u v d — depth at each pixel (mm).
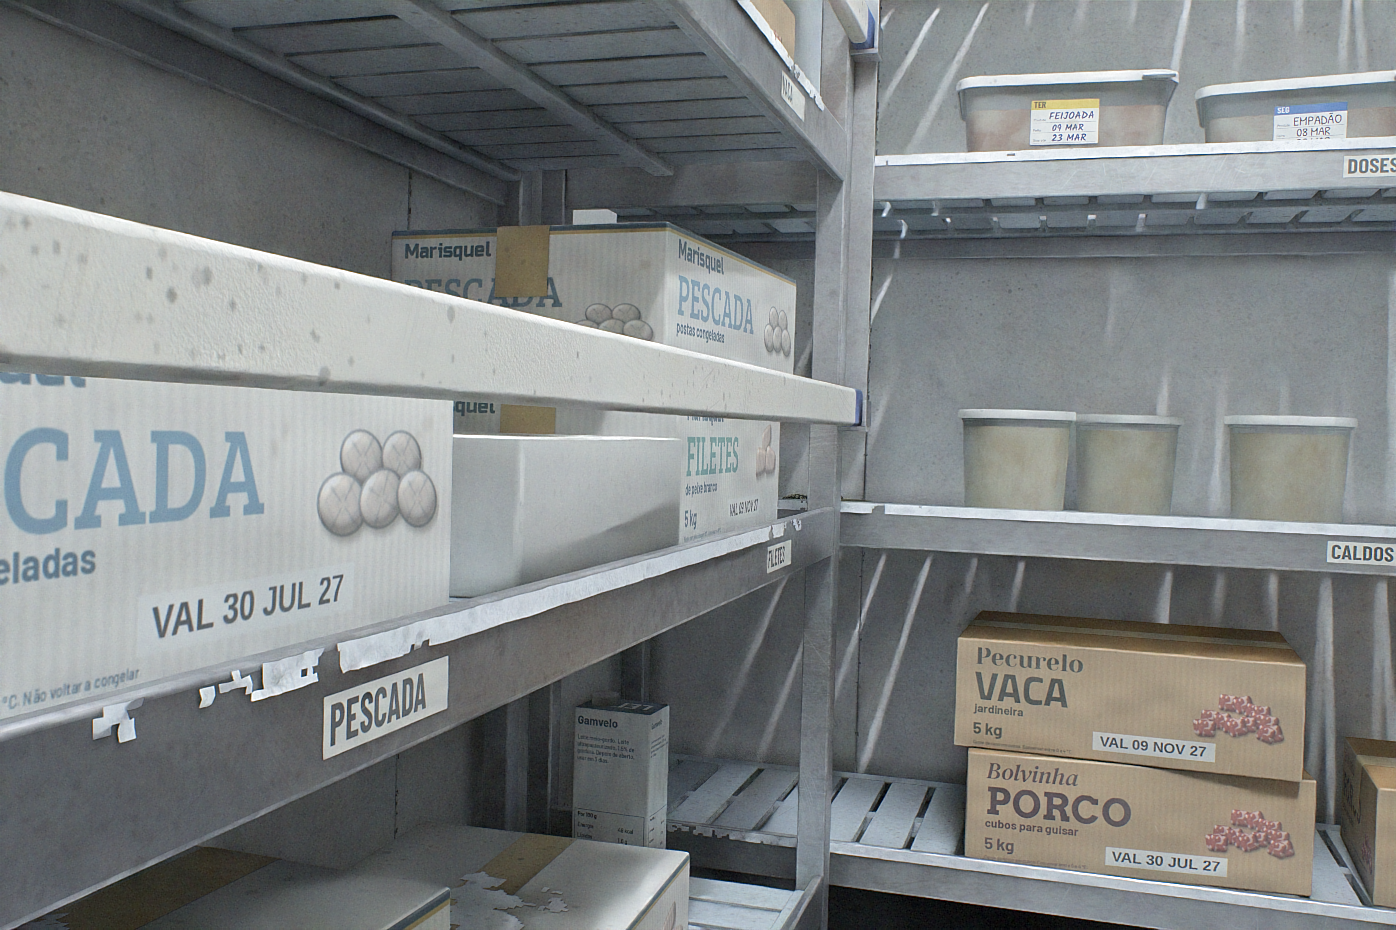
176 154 970
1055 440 1454
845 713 1868
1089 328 1756
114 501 415
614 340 637
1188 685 1404
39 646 389
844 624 1866
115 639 419
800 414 1063
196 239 338
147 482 429
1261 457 1389
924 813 1806
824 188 1346
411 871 1024
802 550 1196
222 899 615
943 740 1826
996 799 1462
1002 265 1789
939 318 1817
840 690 1869
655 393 700
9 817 310
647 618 769
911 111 1823
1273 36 1680
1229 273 1701
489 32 936
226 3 887
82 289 298
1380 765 1455
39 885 320
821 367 1350
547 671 625
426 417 606
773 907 1315
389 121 1180
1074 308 1761
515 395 529
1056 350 1769
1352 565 1307
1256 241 1663
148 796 357
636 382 670
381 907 610
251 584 484
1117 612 1752
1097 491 1576
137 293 315
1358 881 1444
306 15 909
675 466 907
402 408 584
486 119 1203
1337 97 1483
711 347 1087
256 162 1063
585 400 603
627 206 1536
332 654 443
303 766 429
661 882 1016
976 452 1477
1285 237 1653
